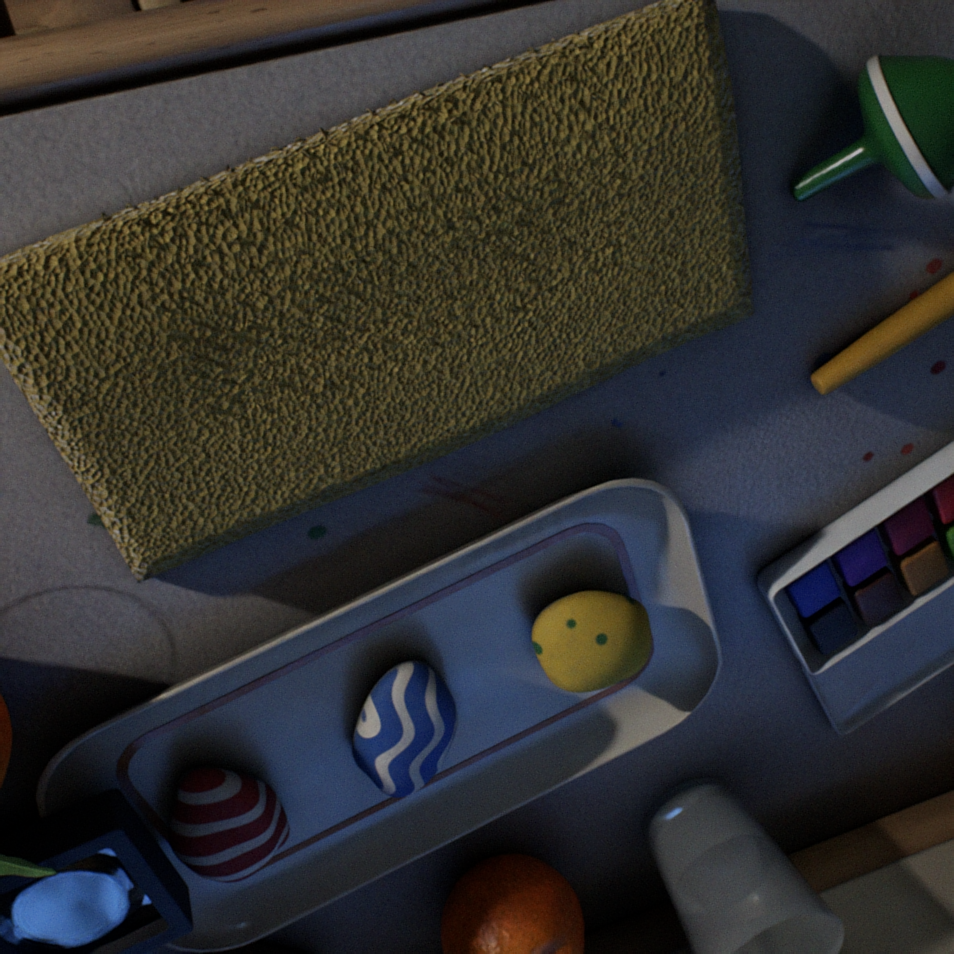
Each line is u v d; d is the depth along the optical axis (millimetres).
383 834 503
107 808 415
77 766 425
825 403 465
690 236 388
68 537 383
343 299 360
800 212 412
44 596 392
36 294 328
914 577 521
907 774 634
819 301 436
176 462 369
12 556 379
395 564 435
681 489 464
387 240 354
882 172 414
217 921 493
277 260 346
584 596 454
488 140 348
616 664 459
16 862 341
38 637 399
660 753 550
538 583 459
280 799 475
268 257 345
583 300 388
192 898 486
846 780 617
